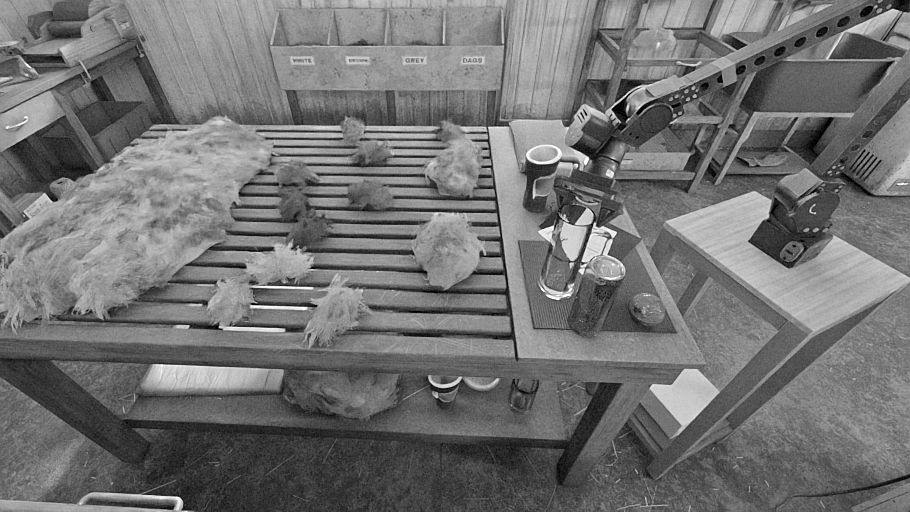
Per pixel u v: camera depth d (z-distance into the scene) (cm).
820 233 82.8
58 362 167.0
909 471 130.7
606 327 79.1
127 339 79.5
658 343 76.6
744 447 137.1
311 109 289.4
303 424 126.2
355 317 82.5
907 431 140.1
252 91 282.7
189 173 107.7
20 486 132.1
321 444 140.4
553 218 105.3
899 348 164.7
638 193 249.8
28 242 92.4
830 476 130.0
